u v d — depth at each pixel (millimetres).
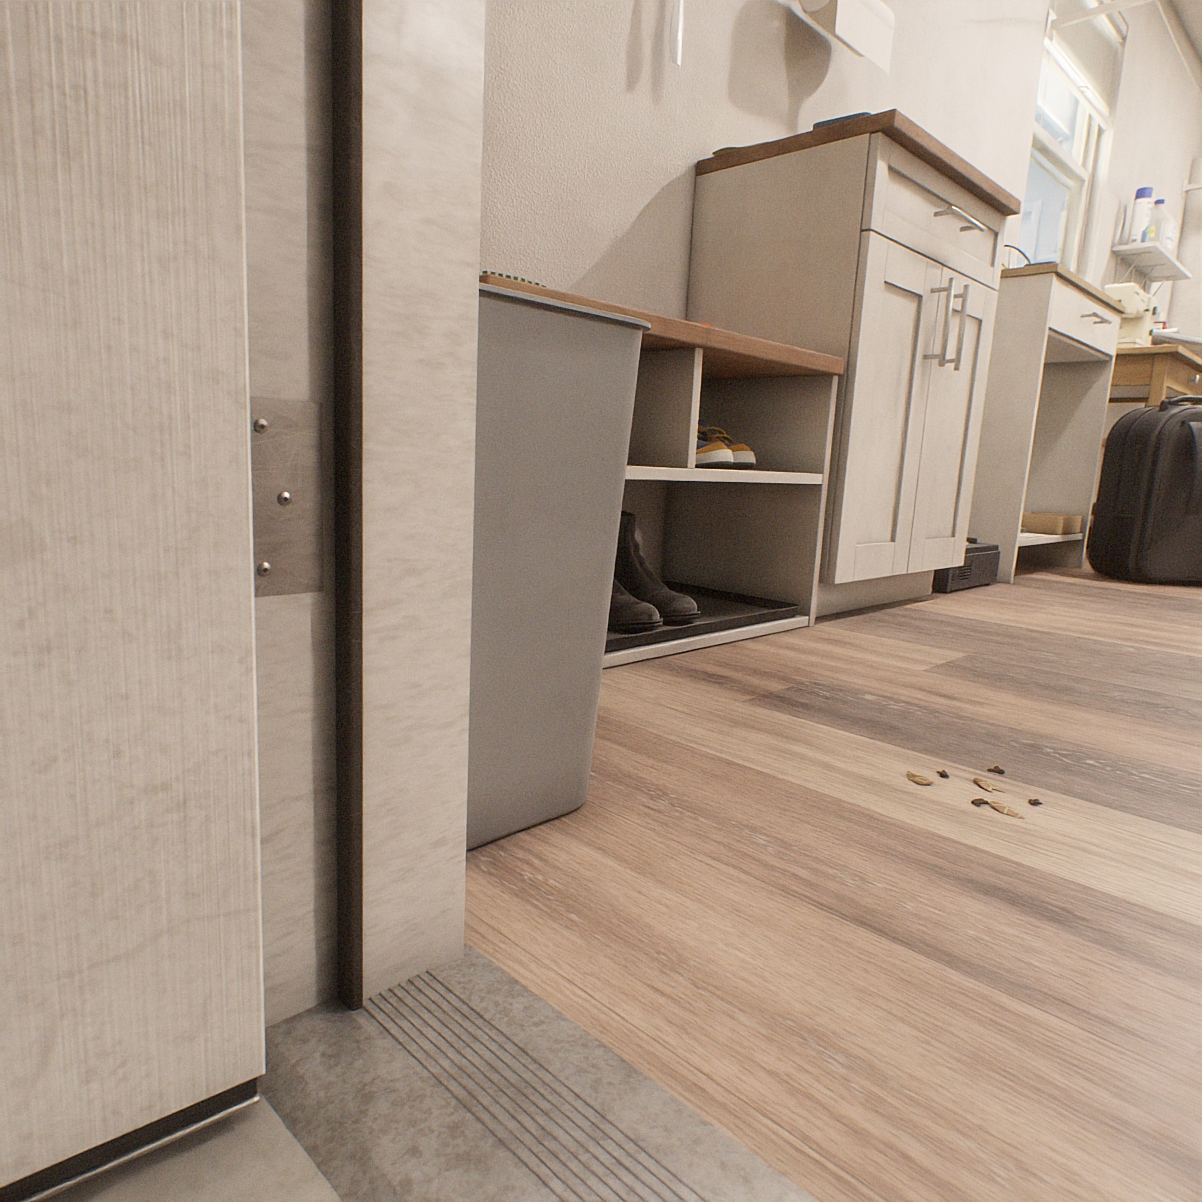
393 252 385
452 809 463
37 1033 300
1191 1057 435
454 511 432
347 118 357
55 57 258
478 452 549
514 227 1395
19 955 293
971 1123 383
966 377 1846
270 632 384
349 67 353
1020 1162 363
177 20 277
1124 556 2492
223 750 327
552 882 580
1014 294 2266
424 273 398
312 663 401
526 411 570
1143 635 1640
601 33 1461
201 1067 343
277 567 381
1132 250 3658
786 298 1567
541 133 1404
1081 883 617
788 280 1561
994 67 2576
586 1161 346
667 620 1382
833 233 1489
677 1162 349
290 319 368
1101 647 1500
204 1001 339
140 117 275
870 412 1561
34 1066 302
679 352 1222
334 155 366
